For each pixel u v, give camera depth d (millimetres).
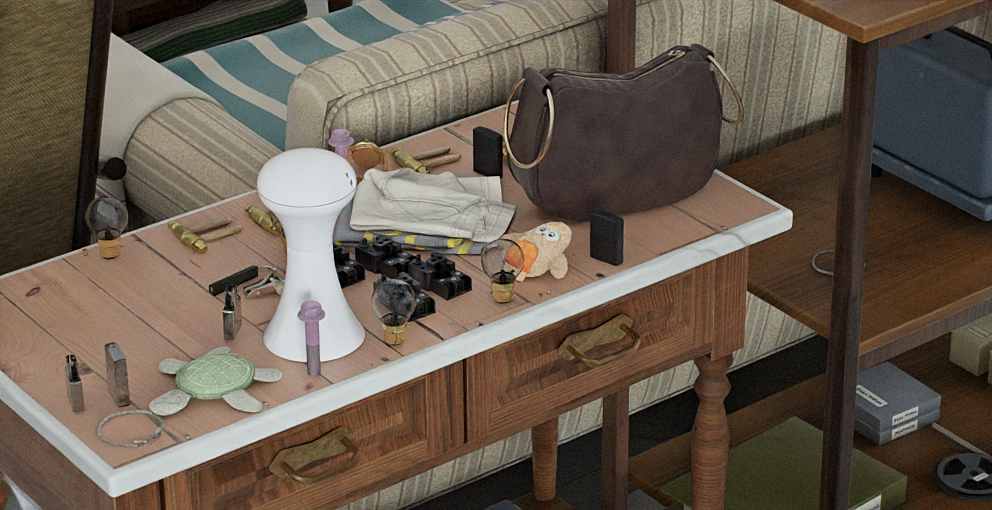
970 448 3695
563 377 2990
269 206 2704
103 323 2845
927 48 3398
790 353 4228
